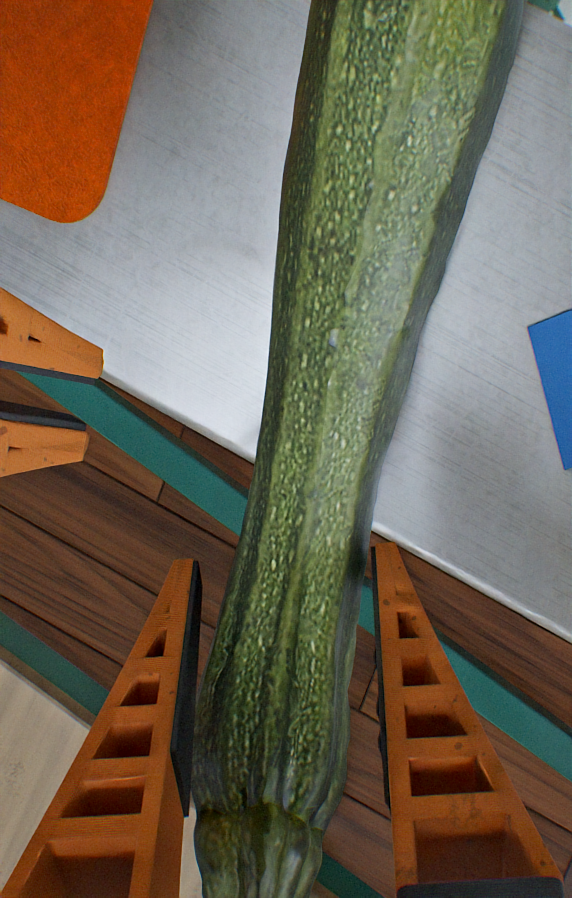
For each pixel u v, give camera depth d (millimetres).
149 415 1297
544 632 1275
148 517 1311
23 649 616
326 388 208
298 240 206
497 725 1153
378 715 204
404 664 201
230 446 372
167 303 368
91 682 632
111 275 369
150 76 361
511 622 1278
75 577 1329
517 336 357
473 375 360
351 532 216
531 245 353
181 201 364
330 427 209
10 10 360
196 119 361
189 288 367
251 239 363
